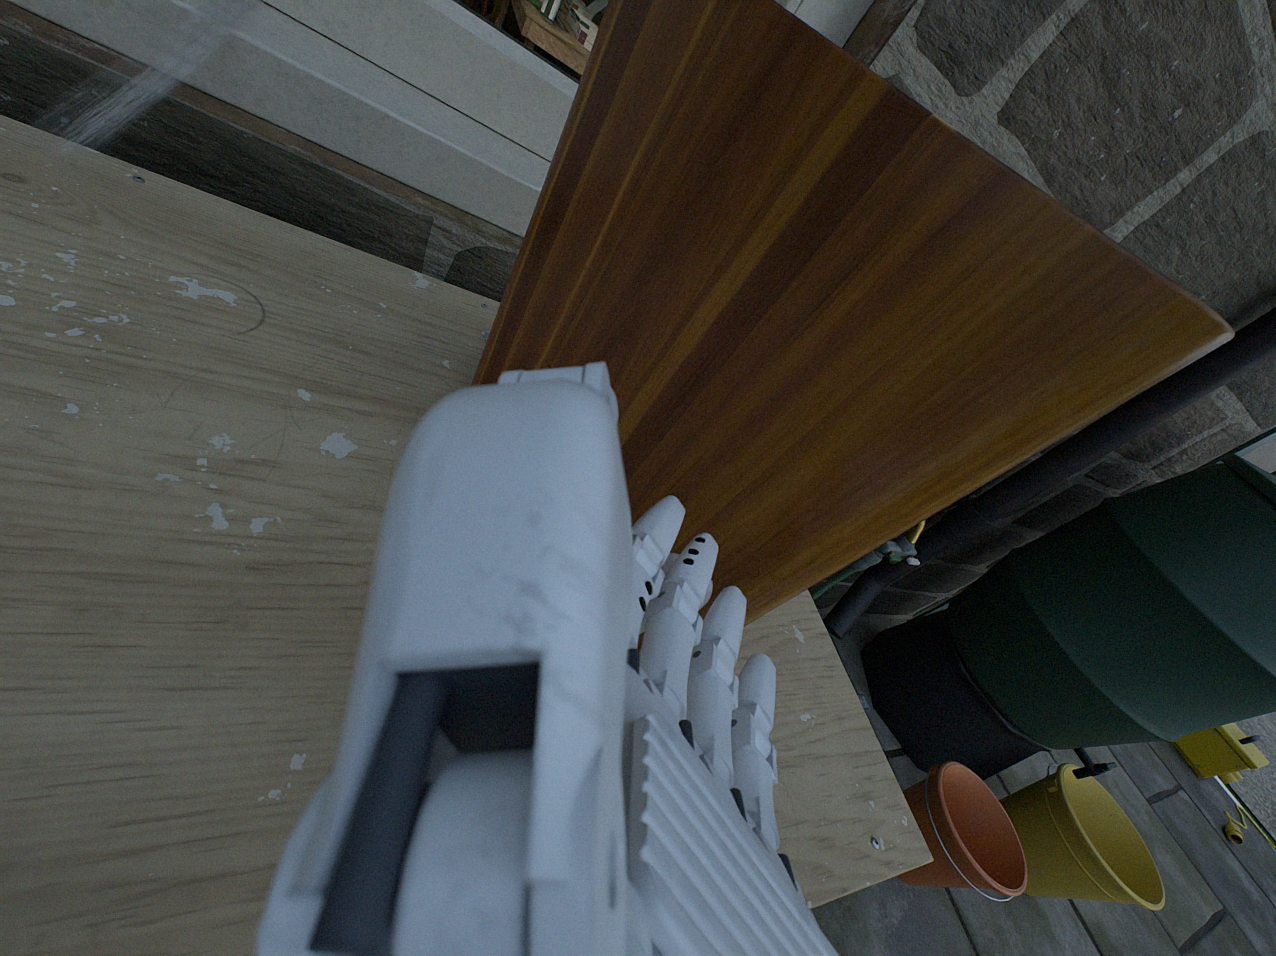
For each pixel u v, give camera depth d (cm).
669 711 9.7
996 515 122.9
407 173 52.7
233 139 45.0
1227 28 56.1
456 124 55.5
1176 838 207.4
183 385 31.4
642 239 27.0
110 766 20.1
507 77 56.9
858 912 114.2
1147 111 61.2
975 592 150.5
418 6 51.2
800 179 20.6
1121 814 145.1
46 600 22.1
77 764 19.7
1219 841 224.8
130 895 18.4
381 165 51.7
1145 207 72.6
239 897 19.7
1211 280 86.6
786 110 20.6
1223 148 68.0
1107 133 62.3
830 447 21.0
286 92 46.0
